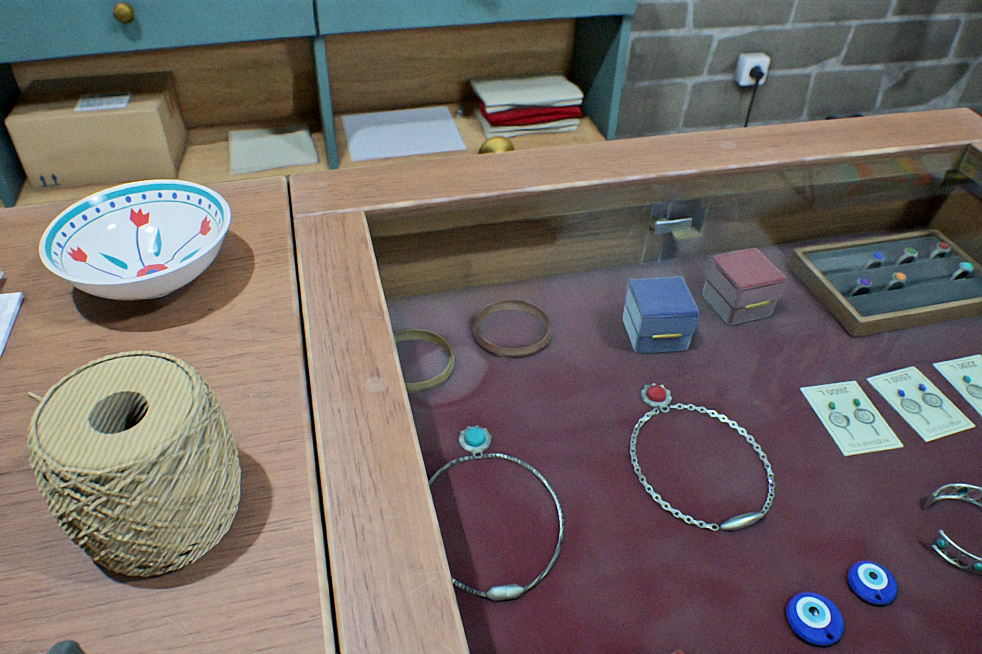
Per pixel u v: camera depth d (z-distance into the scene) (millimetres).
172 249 520
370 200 591
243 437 408
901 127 712
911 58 2127
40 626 323
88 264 492
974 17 2088
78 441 305
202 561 350
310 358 456
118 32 1307
